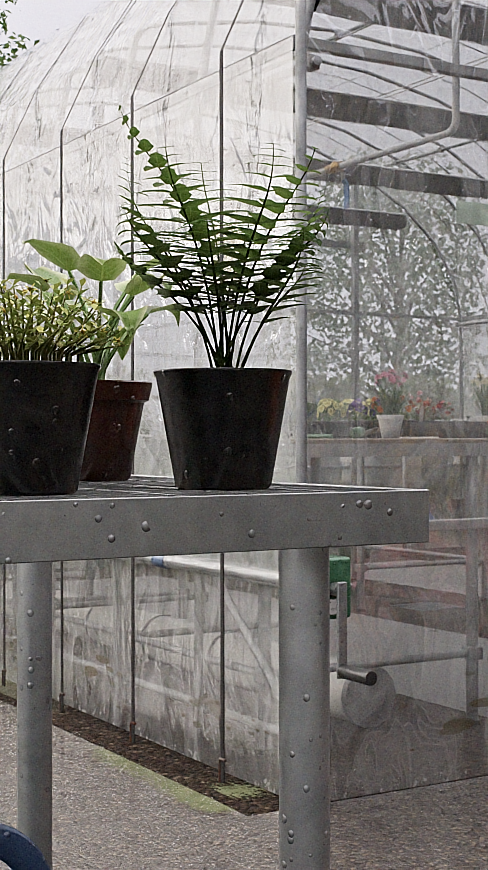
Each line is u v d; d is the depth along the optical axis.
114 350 1.049
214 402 0.834
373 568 5.887
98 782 2.950
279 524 0.777
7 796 2.836
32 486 0.763
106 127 3.566
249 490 0.837
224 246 0.838
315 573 0.831
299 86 2.625
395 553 8.774
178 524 0.744
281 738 0.839
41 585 1.219
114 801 2.795
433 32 4.547
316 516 0.790
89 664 3.740
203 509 0.752
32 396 0.754
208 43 3.178
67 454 0.773
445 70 2.970
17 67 4.819
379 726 3.516
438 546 9.332
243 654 3.902
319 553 0.833
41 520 0.703
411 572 7.515
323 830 0.834
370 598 6.319
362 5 4.332
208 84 3.090
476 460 3.538
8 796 2.836
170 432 0.856
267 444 0.852
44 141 6.275
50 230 3.910
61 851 2.457
